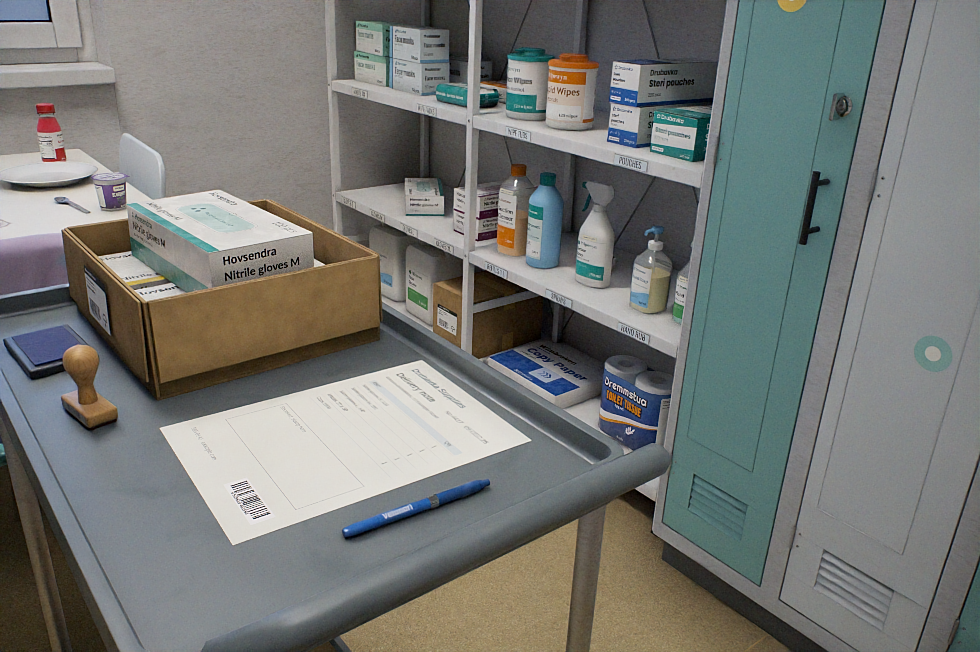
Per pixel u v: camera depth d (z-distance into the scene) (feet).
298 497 2.285
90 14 7.859
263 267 2.950
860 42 4.025
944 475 4.174
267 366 2.984
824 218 4.386
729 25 4.579
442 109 7.411
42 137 6.603
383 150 9.929
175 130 8.316
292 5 8.632
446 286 8.384
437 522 2.209
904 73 3.893
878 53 3.968
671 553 6.065
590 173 7.997
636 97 5.856
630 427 6.733
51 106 6.576
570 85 6.414
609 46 7.447
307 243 3.044
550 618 5.554
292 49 8.795
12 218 5.343
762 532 5.196
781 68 4.389
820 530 4.846
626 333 6.178
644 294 6.264
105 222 3.386
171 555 2.041
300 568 2.017
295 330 2.985
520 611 5.604
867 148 4.116
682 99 6.125
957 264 3.896
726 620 5.600
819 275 4.484
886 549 4.528
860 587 4.720
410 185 8.907
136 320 2.663
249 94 8.668
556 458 2.526
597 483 1.890
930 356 4.095
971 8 3.605
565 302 6.651
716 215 4.937
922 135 3.892
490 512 2.124
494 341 8.405
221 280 2.853
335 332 3.099
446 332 8.488
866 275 4.270
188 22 8.043
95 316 3.061
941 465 4.175
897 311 4.181
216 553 2.056
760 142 4.590
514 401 2.786
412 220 8.454
